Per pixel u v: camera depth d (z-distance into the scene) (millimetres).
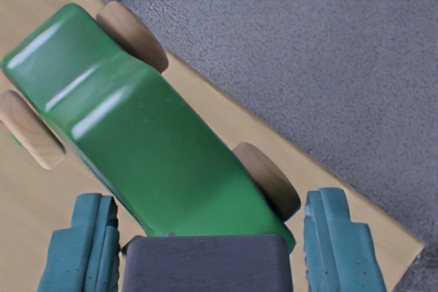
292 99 1059
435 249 1071
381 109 1067
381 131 1067
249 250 208
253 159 308
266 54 1057
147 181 282
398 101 1069
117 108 286
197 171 283
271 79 1057
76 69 310
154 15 1047
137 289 196
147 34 315
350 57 1065
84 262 267
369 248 271
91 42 312
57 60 312
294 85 1059
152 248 209
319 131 1061
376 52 1068
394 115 1069
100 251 273
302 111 1060
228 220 290
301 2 1061
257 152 309
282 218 313
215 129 548
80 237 278
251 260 204
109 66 305
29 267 538
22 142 310
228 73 1053
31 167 539
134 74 290
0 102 314
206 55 1051
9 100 312
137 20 315
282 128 1057
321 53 1062
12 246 538
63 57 312
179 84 547
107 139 284
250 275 199
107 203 298
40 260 539
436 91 1073
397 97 1069
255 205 293
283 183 307
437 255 1071
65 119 293
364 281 256
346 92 1064
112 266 270
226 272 201
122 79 291
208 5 1052
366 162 1065
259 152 309
